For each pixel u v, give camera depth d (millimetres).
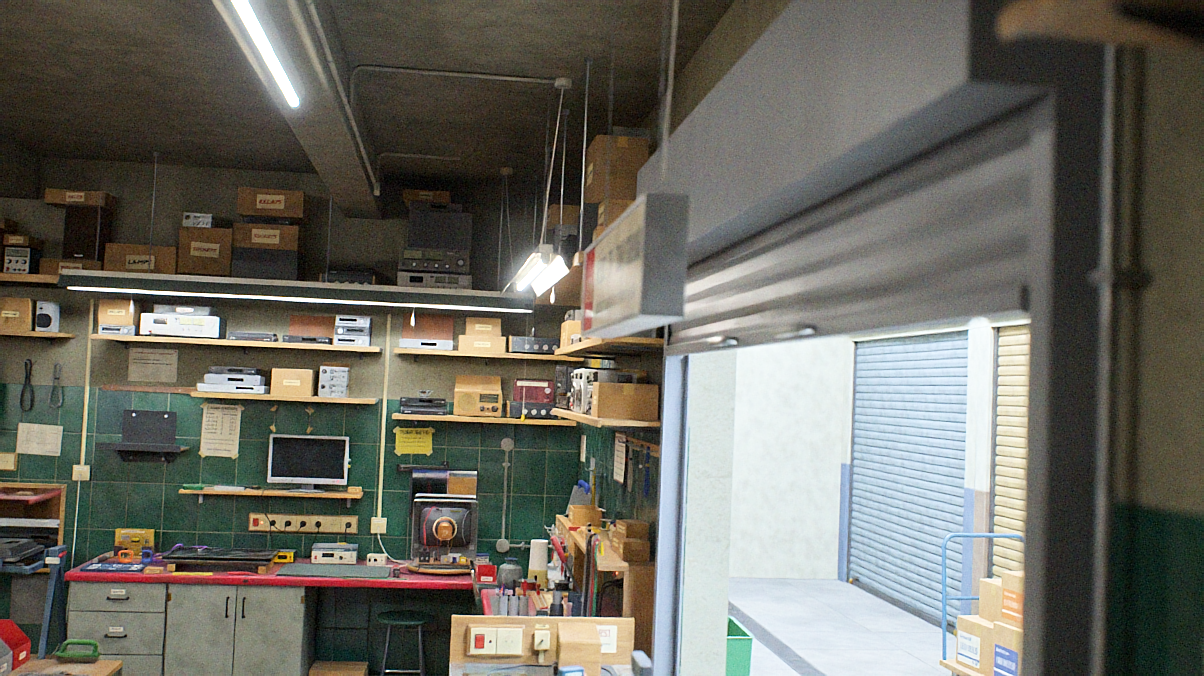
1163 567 1275
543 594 5365
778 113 2199
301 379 6374
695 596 3797
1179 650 1240
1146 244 1336
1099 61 1409
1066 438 1382
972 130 1643
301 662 5926
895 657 8182
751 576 11511
